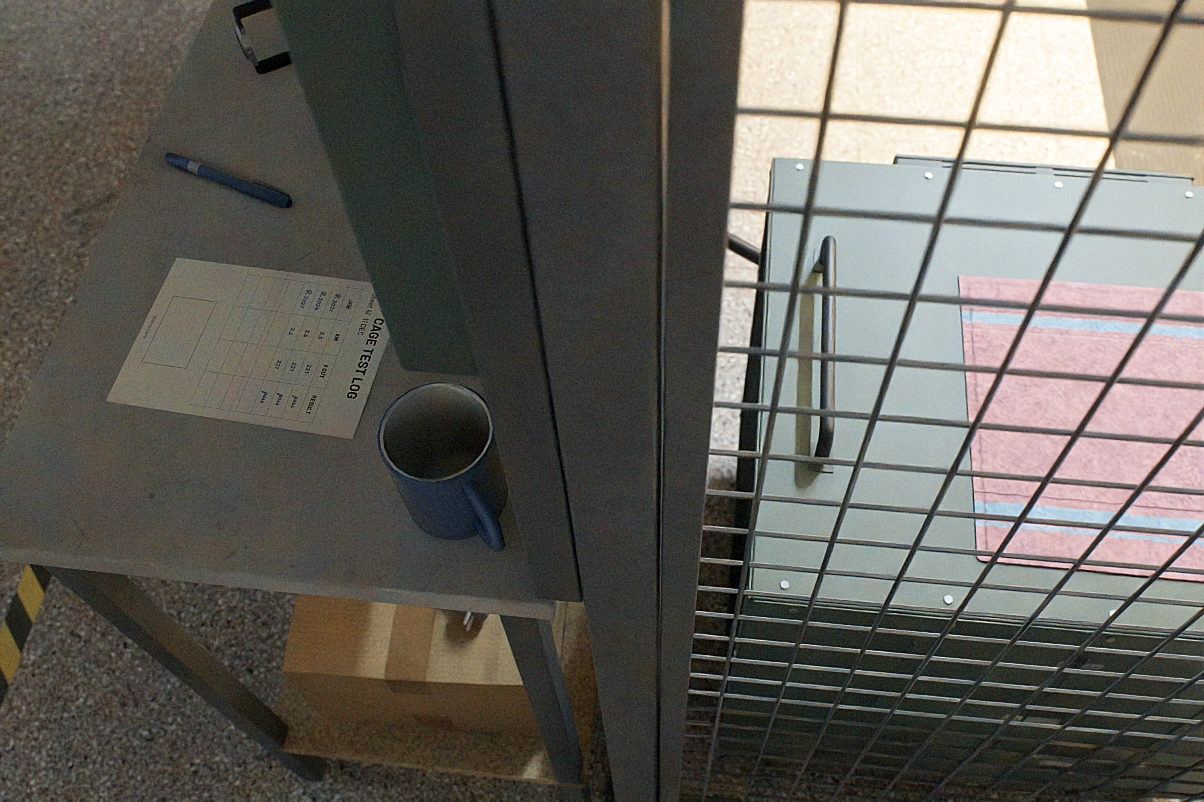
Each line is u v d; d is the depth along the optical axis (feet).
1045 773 4.460
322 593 2.599
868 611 3.151
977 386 3.520
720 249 1.409
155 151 3.306
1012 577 3.182
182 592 5.576
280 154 3.277
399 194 1.677
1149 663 3.266
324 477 2.691
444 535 2.560
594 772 5.037
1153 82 7.253
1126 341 3.591
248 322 2.945
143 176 3.252
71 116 7.464
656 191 1.284
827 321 3.498
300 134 3.318
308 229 3.116
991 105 7.199
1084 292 3.701
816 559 3.235
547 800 4.978
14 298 6.634
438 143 1.267
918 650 3.386
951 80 7.334
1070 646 2.577
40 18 8.043
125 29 7.929
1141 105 7.142
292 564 2.571
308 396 2.813
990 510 3.288
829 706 3.180
